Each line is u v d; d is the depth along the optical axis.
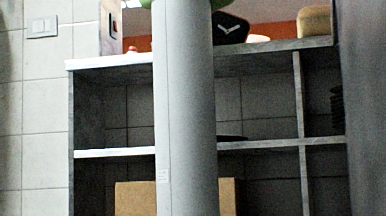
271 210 1.933
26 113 2.195
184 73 1.431
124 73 1.937
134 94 2.105
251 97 2.005
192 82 1.430
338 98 1.732
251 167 1.969
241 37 1.856
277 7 7.831
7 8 2.282
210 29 1.500
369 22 0.248
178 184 1.391
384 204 0.241
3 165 2.185
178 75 1.431
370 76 0.265
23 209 2.140
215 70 1.938
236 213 1.727
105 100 2.128
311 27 1.779
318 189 1.908
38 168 2.150
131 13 7.874
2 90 2.233
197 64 1.442
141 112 2.089
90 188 1.943
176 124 1.414
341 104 1.749
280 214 1.924
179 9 1.457
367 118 0.307
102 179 2.050
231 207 1.729
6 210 2.155
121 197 1.802
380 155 0.243
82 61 1.853
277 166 1.949
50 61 2.204
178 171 1.395
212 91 1.469
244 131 1.993
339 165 1.904
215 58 1.782
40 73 2.206
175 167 1.399
